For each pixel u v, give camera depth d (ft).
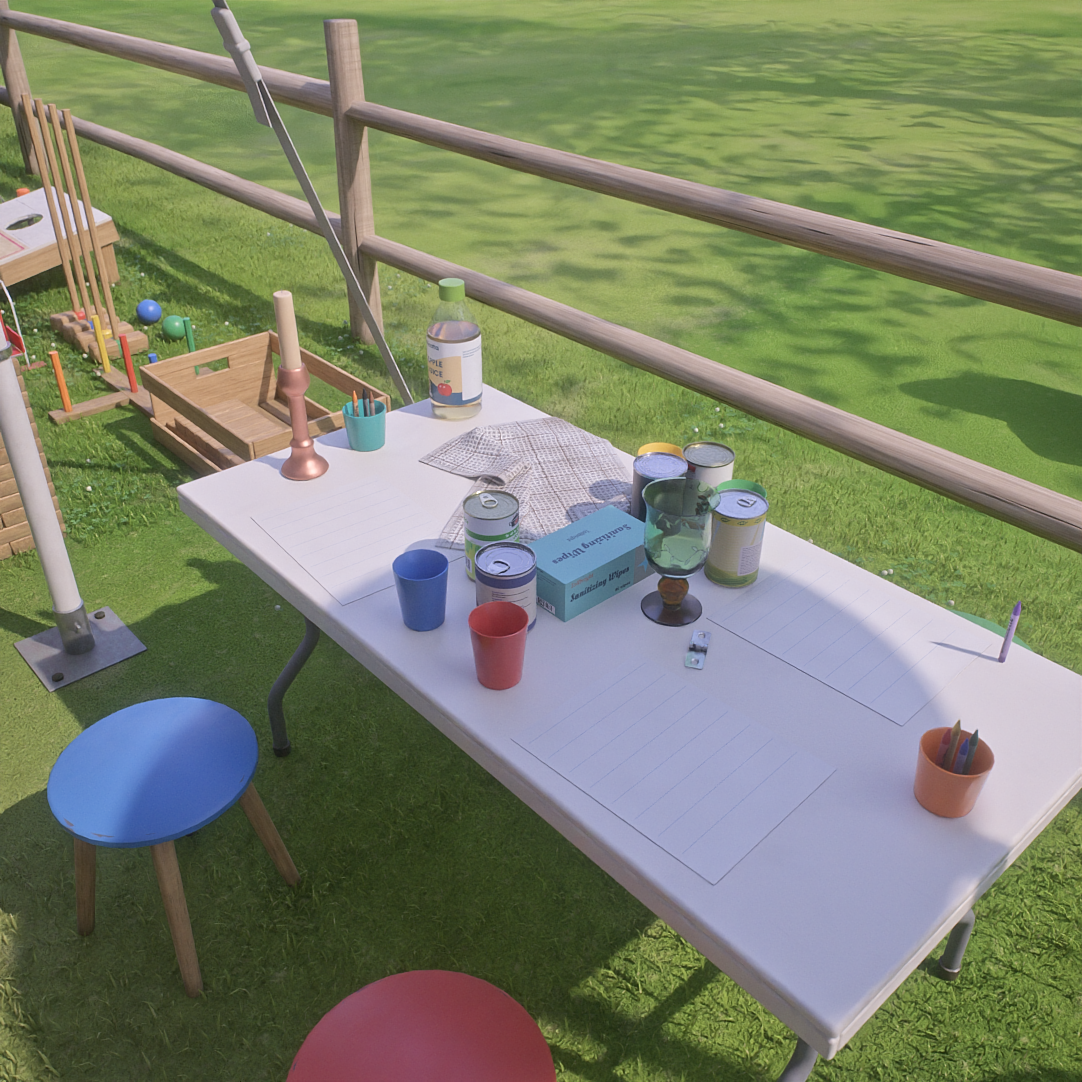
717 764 3.698
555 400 10.361
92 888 5.031
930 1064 4.621
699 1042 4.705
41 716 6.494
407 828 5.747
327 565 4.743
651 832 3.436
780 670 4.138
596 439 5.780
